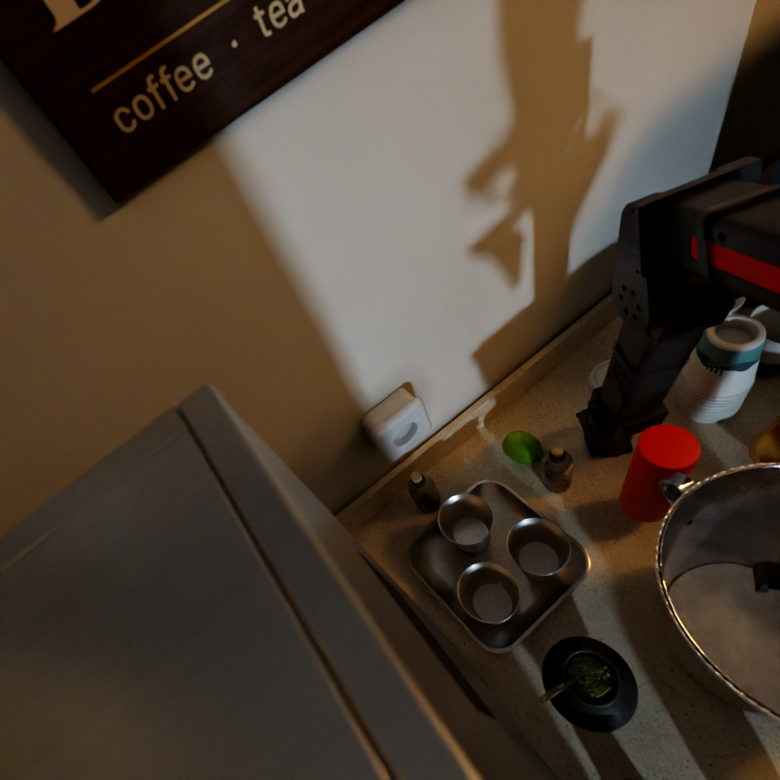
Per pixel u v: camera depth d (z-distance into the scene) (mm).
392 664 114
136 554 157
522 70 455
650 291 386
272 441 577
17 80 278
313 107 374
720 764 504
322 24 333
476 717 180
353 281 498
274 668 122
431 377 674
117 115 302
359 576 168
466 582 631
